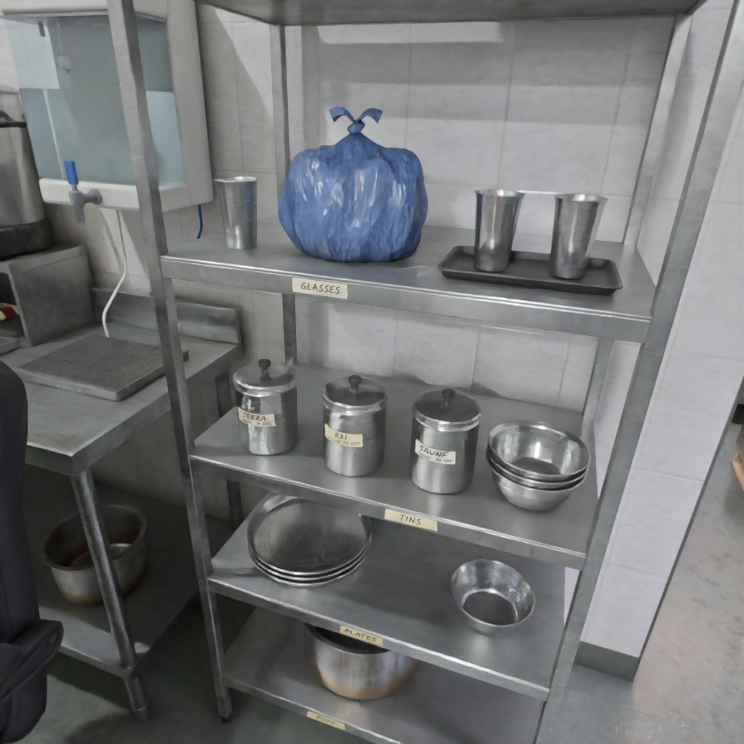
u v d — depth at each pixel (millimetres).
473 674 991
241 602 1719
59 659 1526
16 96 1299
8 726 878
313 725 1379
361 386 952
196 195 1247
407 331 1298
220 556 1205
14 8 1058
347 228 792
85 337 1397
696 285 1049
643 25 915
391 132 1123
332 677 1217
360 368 1386
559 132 1021
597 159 1018
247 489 1714
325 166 777
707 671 1544
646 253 1056
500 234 759
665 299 621
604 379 1186
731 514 2170
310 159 775
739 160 947
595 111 988
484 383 1286
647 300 694
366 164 771
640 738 1371
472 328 1240
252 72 1168
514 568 1195
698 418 1152
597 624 1468
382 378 1323
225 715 1354
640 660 1468
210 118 1244
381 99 1103
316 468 980
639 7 815
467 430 869
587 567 809
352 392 930
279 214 855
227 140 1252
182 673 1497
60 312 1457
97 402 1139
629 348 1141
